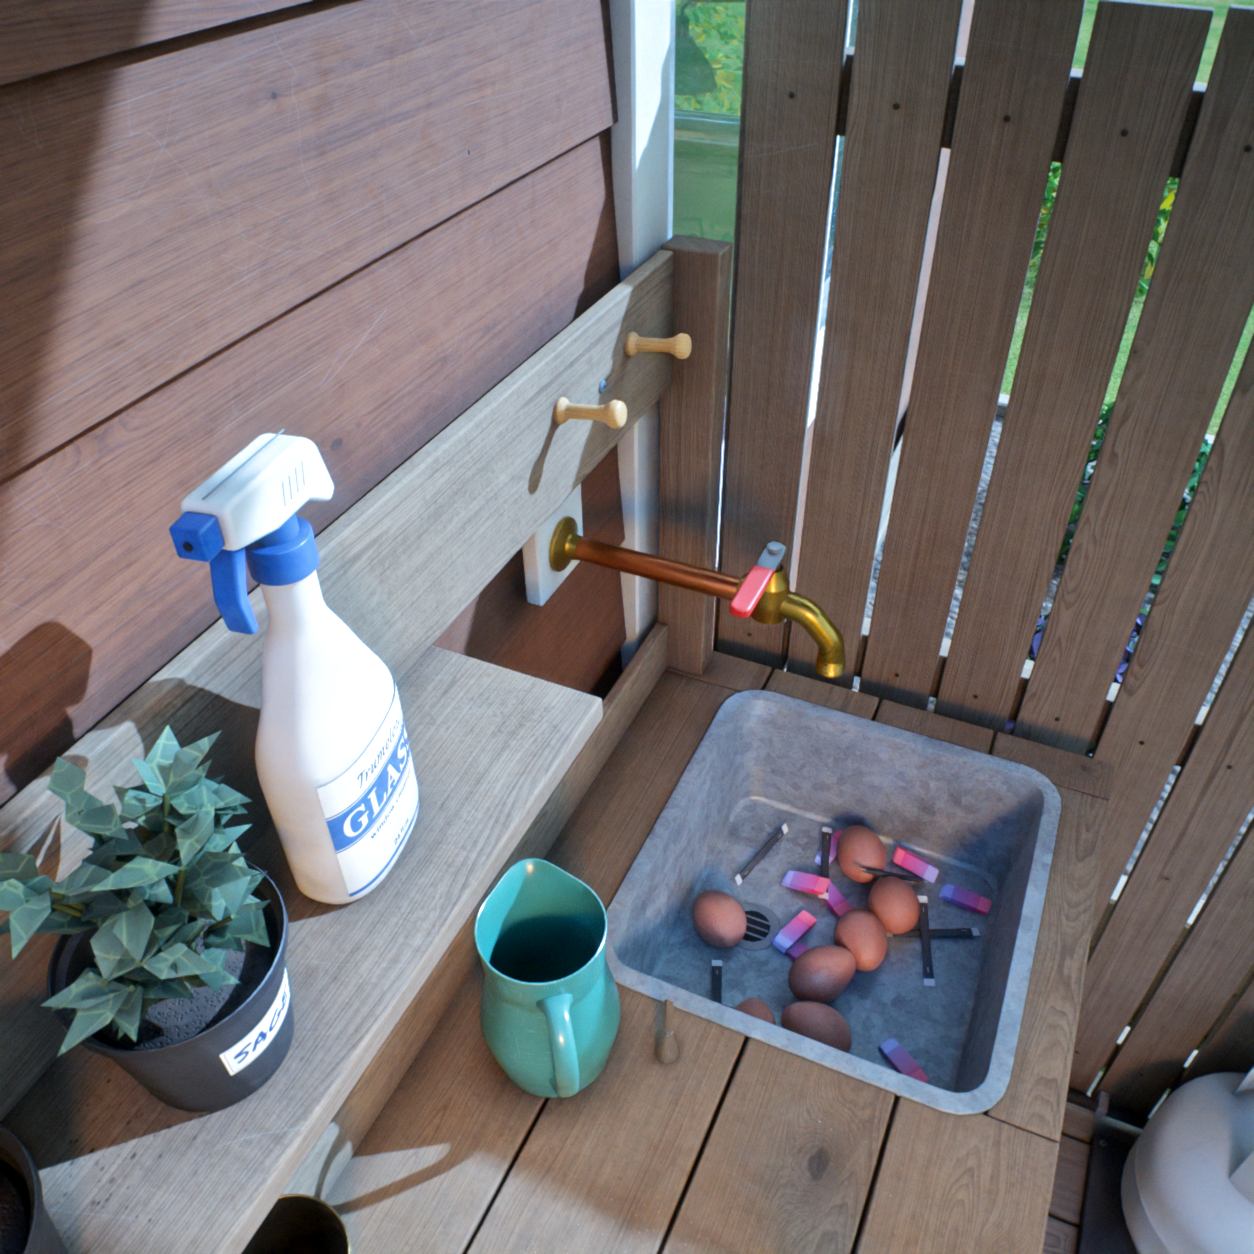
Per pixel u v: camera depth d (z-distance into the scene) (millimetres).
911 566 1253
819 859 1299
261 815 632
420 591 736
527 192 832
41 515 497
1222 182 882
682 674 1333
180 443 567
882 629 1327
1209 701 2175
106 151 475
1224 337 955
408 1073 926
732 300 1164
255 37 539
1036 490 1127
